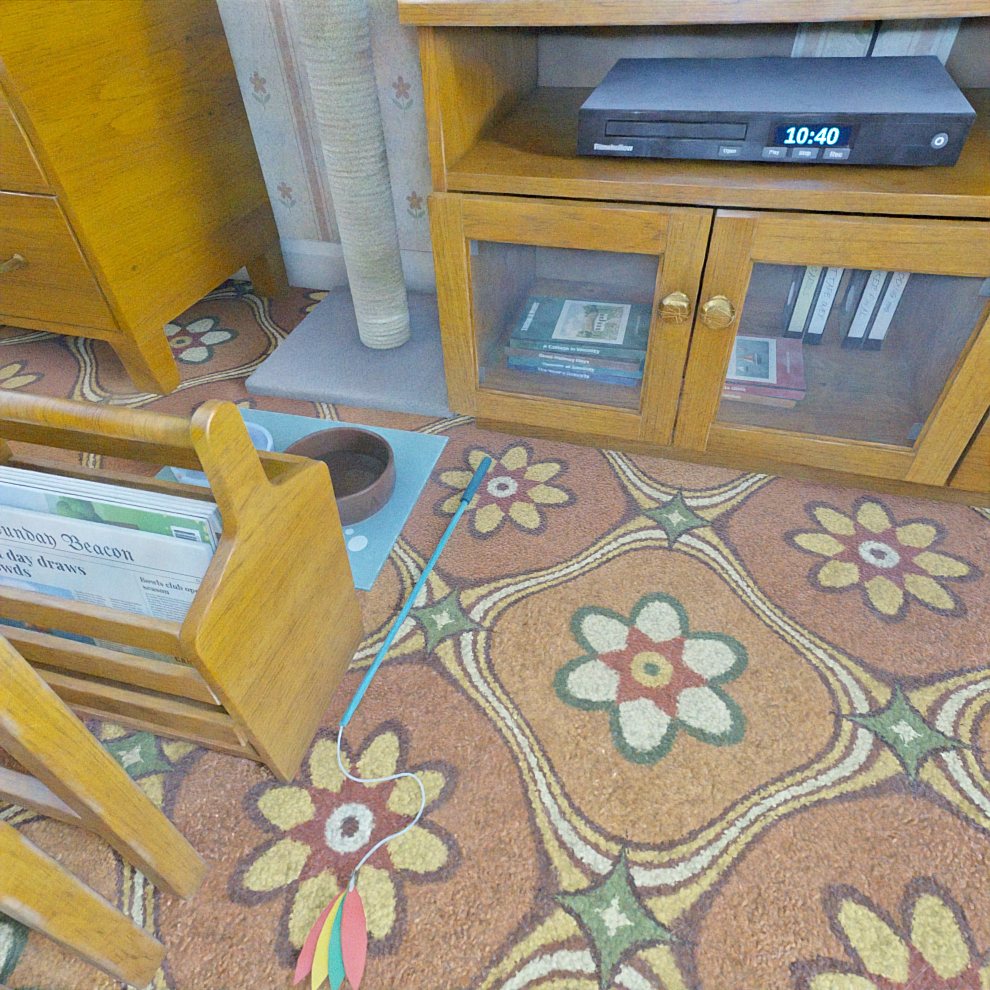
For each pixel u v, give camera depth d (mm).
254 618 510
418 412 1026
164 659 613
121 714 577
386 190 985
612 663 693
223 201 1148
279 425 1024
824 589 752
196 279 1118
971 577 757
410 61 1056
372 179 957
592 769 612
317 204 1267
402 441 981
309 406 1064
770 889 537
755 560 787
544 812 586
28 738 370
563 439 962
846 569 772
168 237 1047
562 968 504
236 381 1128
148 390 1100
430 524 855
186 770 629
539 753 625
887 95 674
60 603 471
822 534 813
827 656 689
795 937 513
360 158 934
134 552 538
